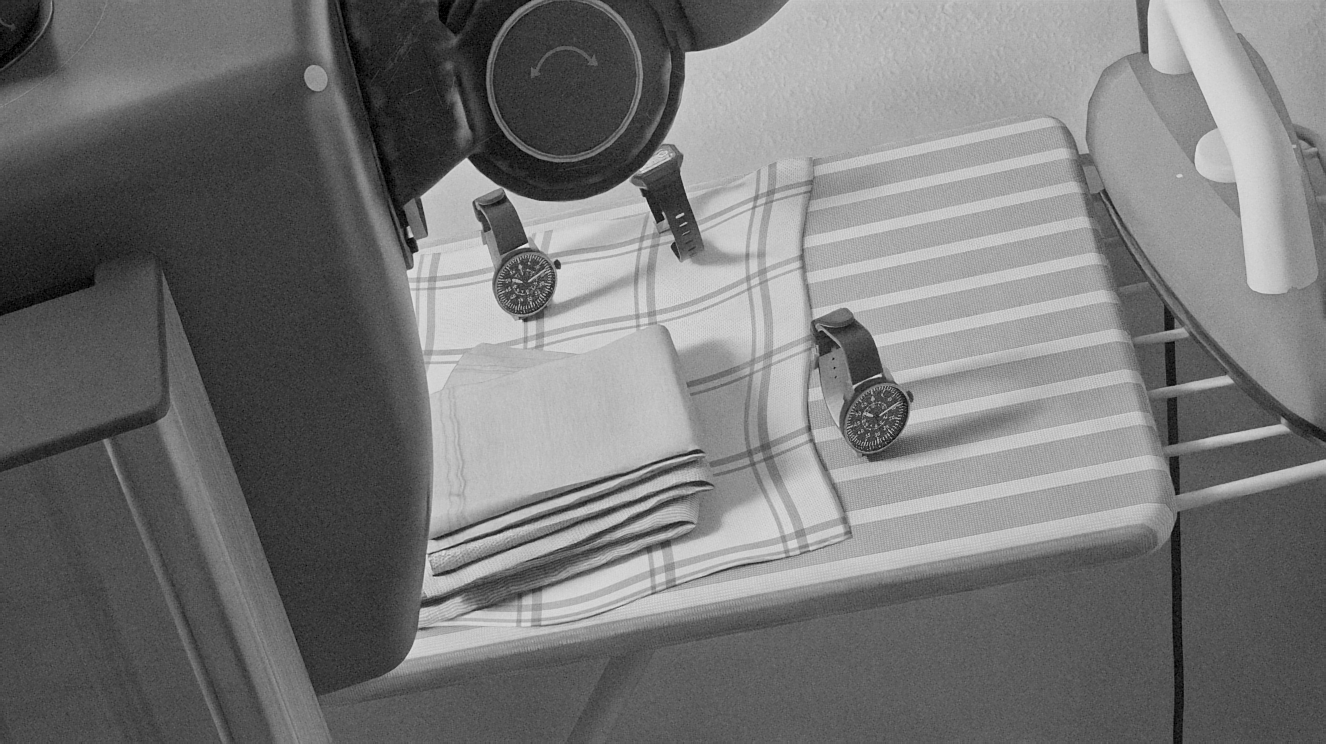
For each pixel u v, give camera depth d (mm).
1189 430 1836
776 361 1522
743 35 1008
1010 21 1657
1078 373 1448
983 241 1559
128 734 903
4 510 845
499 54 989
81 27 963
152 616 877
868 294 1549
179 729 905
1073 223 1550
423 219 1074
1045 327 1485
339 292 946
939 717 2005
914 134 1707
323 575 1014
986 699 1992
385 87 990
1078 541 1356
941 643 1961
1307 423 1387
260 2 942
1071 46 1665
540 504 1433
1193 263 1455
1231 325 1426
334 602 1022
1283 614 1930
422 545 1020
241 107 904
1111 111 1558
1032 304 1503
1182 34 1462
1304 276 1383
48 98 928
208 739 910
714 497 1445
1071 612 1938
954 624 1950
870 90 1690
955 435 1435
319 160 916
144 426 836
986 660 1969
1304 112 1685
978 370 1471
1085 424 1415
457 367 1574
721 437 1483
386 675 1416
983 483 1400
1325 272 1423
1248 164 1375
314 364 961
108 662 885
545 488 1431
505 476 1458
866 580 1374
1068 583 1922
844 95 1693
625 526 1423
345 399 972
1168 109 1518
